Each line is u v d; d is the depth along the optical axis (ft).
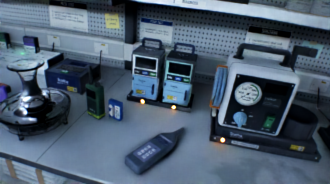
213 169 1.993
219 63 3.437
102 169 1.865
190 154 2.135
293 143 2.203
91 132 2.276
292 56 2.281
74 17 3.770
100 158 1.973
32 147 1.987
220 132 2.327
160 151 2.013
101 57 4.020
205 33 3.439
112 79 3.443
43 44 3.965
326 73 3.305
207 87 3.534
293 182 1.924
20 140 2.036
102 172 1.837
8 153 1.897
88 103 2.442
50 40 3.882
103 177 1.793
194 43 3.545
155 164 1.977
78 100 2.799
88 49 3.815
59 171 1.830
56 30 3.904
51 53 3.505
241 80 2.019
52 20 3.882
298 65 3.351
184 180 1.851
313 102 3.757
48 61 3.223
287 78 1.935
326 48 3.147
